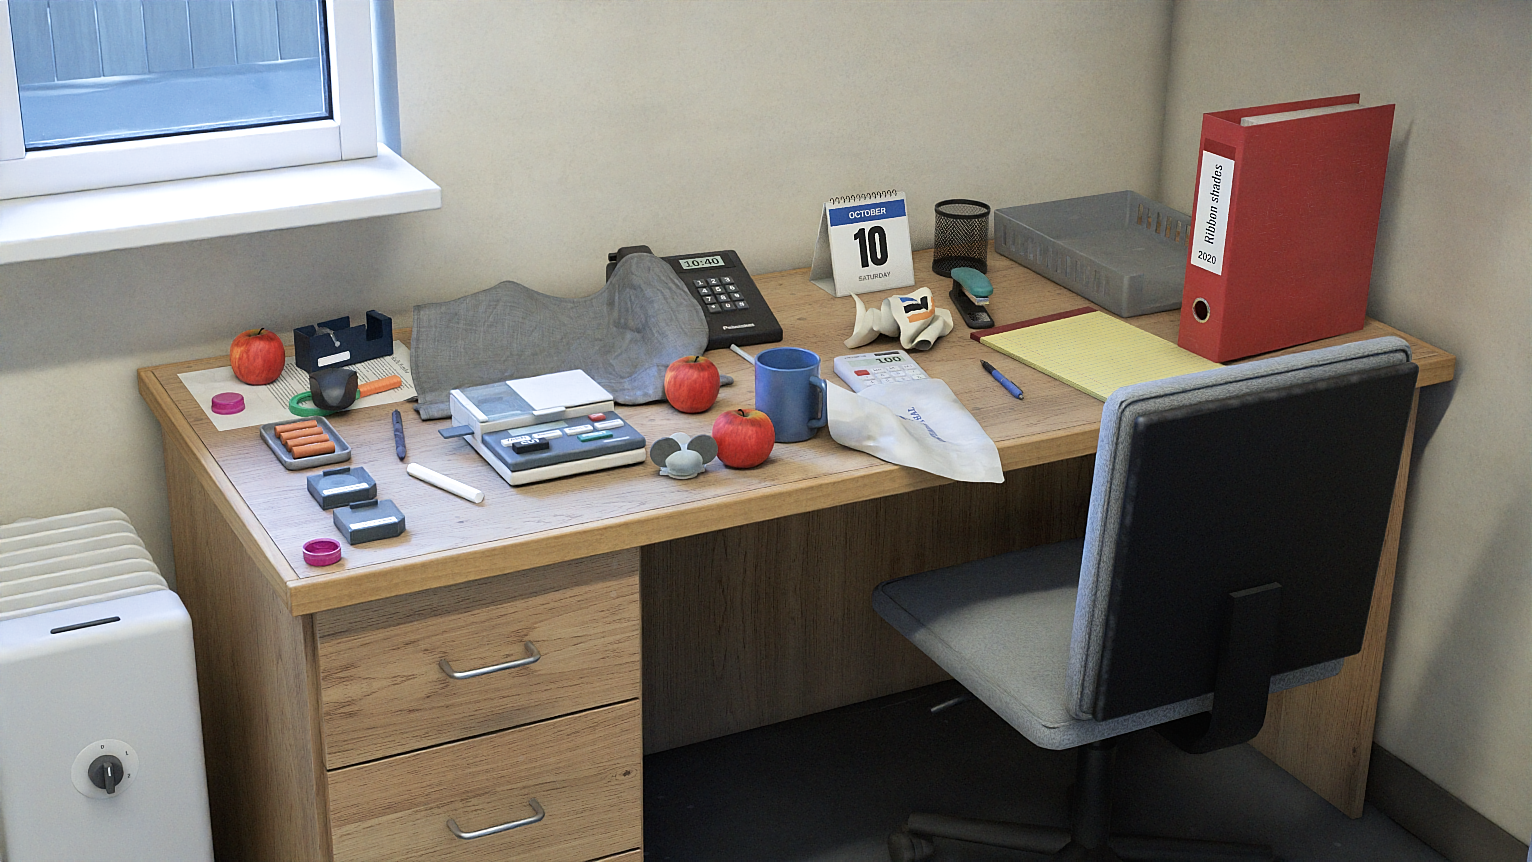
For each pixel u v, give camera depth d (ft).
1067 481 11.964
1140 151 11.578
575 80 9.961
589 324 9.938
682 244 10.509
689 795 10.955
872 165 10.846
